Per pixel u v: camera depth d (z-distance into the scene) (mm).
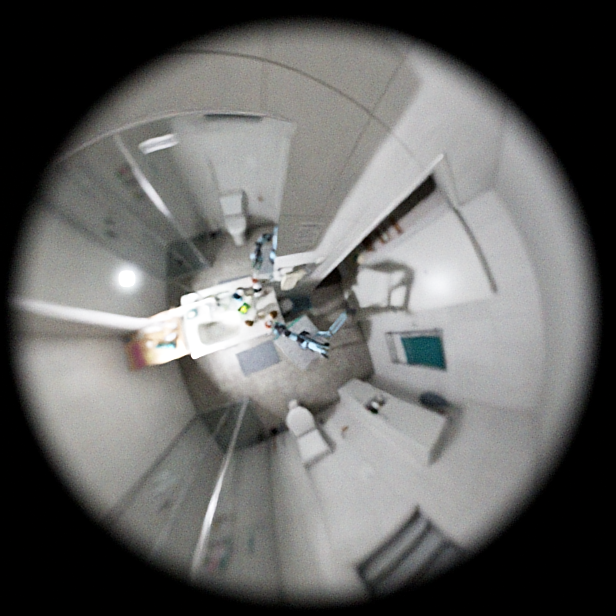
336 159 224
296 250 704
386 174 280
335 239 706
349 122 121
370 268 1598
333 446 1053
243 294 1007
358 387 1710
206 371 1398
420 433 600
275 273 916
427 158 184
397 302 1342
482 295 487
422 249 871
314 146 180
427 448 455
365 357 2274
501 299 395
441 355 942
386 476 513
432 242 758
